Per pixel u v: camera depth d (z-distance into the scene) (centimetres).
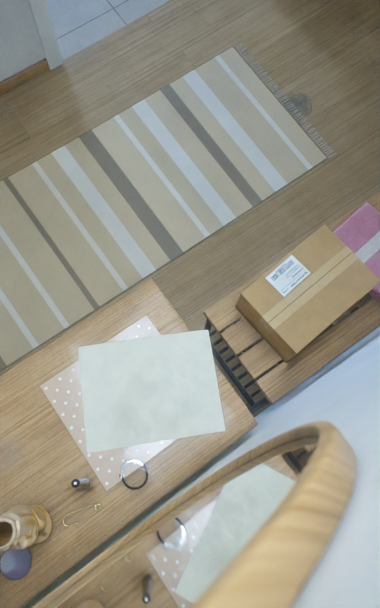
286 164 211.8
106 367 107.2
